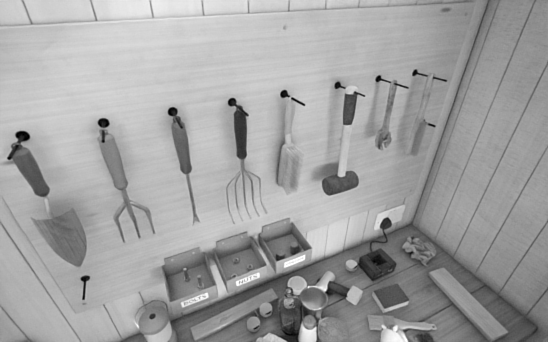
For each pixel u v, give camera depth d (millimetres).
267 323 1013
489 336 960
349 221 1186
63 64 534
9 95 523
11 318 762
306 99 794
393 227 1361
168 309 991
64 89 553
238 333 985
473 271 1184
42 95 544
